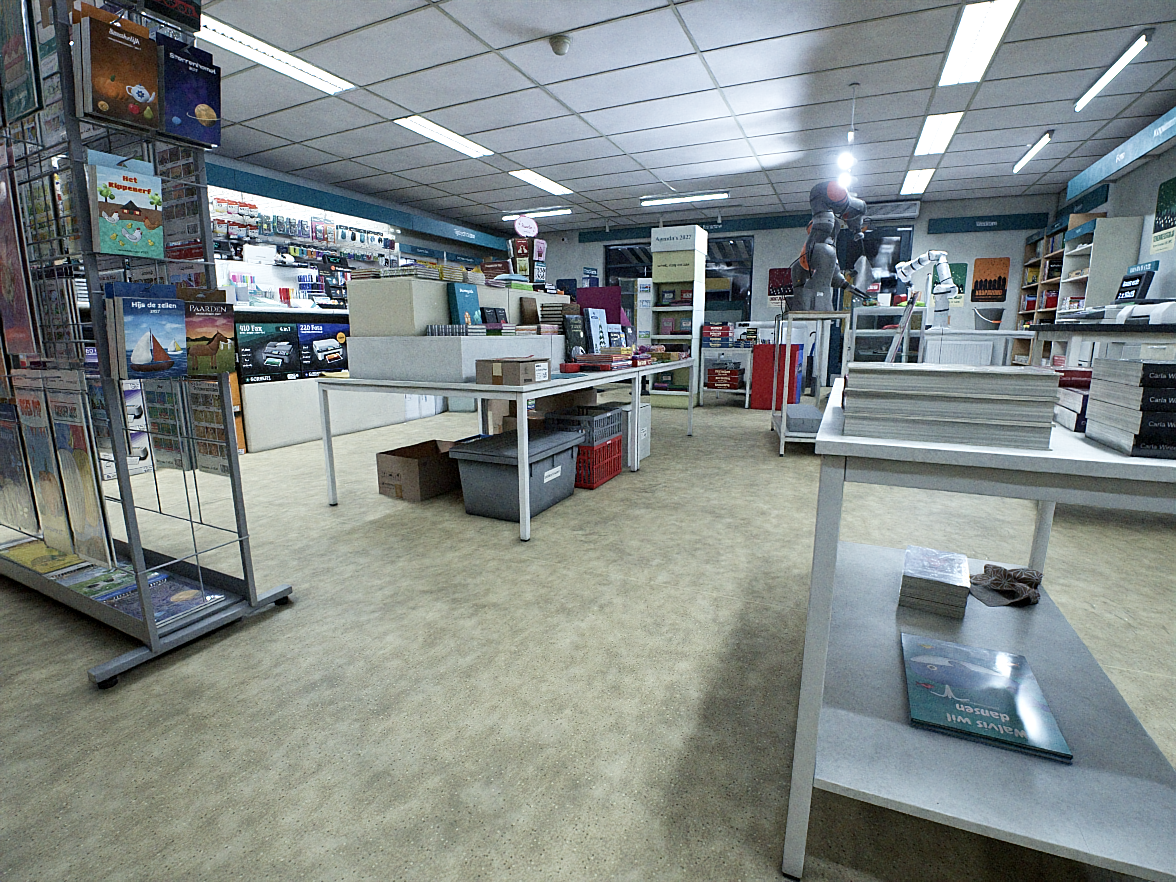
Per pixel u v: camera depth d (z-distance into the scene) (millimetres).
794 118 4666
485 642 1509
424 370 2347
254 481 3155
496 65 3731
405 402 5270
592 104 4403
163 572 1791
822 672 756
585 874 848
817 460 3642
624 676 1358
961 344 7591
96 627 1558
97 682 1262
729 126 4872
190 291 1342
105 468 3163
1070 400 783
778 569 1969
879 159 5732
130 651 1355
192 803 967
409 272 2333
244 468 3462
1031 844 677
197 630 1472
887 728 883
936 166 5938
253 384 3863
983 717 876
